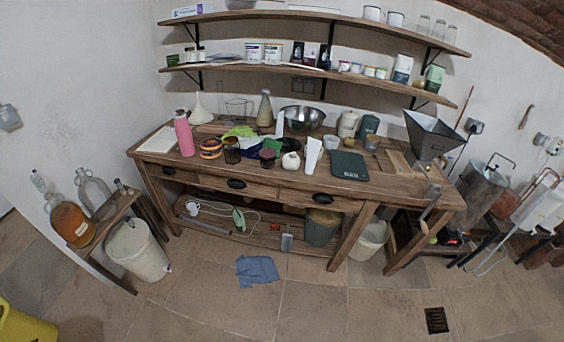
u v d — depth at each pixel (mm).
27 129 416
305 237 1217
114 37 722
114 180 887
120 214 849
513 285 912
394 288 1113
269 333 897
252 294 1093
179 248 1305
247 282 1155
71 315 687
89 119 727
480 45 654
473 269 1032
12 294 595
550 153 802
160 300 962
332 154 887
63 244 608
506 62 639
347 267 1276
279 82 1095
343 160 852
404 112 831
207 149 805
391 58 872
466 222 920
